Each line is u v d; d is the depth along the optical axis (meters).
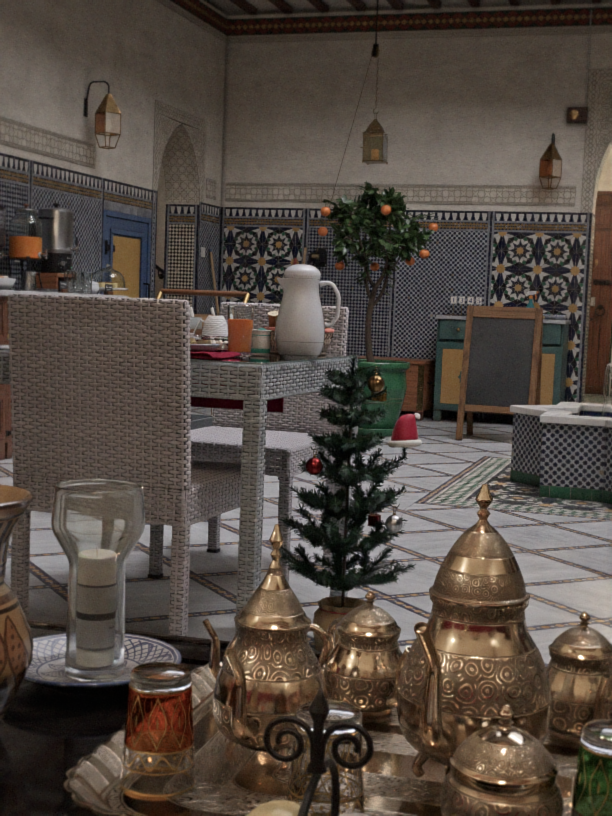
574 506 5.670
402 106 10.122
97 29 8.282
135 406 2.802
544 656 3.154
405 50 10.082
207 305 10.492
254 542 2.871
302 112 10.379
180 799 0.891
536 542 4.733
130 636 1.236
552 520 5.259
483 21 9.875
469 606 0.908
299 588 3.803
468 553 0.922
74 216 8.134
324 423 4.127
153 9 9.101
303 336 3.141
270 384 2.889
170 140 9.962
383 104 10.168
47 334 2.853
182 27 9.627
